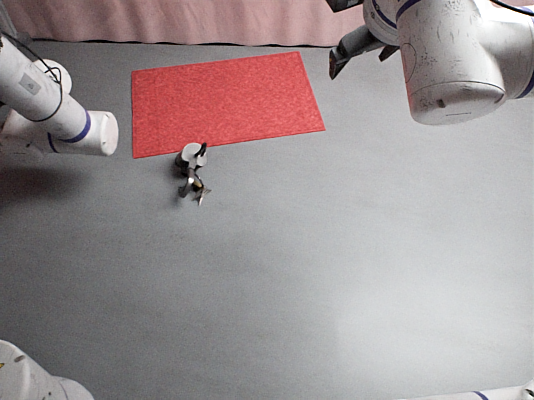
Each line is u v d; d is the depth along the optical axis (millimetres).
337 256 1147
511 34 508
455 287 1095
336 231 1187
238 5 1505
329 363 1001
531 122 1390
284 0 1487
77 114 1003
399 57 1568
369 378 982
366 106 1439
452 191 1252
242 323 1055
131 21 1582
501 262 1130
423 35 524
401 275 1115
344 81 1505
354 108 1435
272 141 1364
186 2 1506
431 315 1058
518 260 1132
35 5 1556
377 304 1075
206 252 1159
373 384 975
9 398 696
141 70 1546
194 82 1509
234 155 1336
